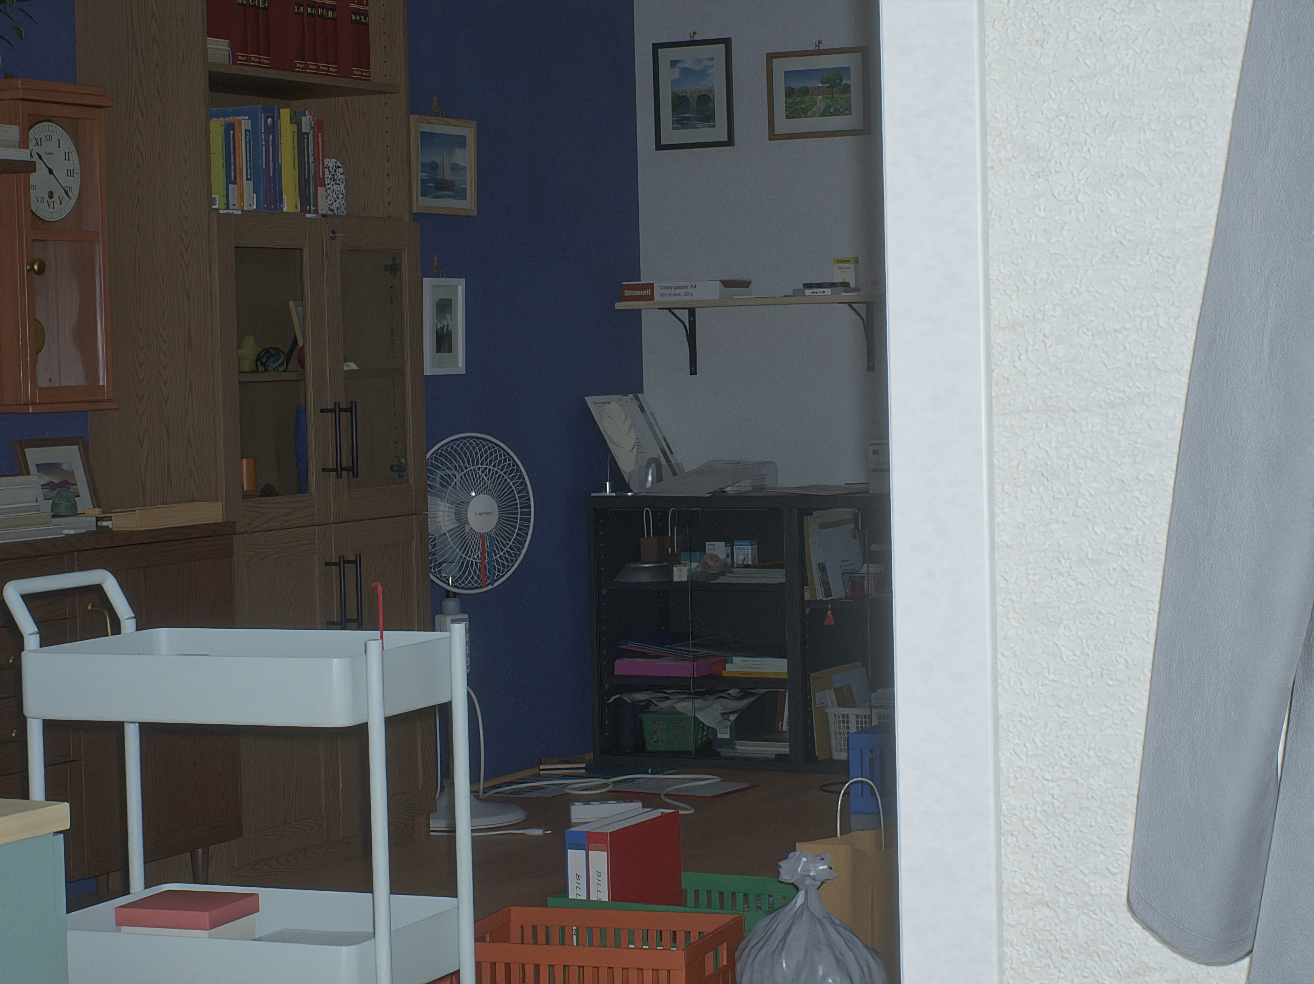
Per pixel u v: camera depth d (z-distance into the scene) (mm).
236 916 3601
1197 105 1762
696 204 8617
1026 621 1825
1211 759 1622
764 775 7981
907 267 1834
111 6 6370
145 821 6005
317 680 3295
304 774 6579
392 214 7003
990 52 1817
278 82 6634
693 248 8628
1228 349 1616
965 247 1817
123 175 6378
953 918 1842
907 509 1842
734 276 8575
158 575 6045
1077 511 1807
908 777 1850
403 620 6938
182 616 6116
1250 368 1583
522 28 8107
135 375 6390
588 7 8434
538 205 8182
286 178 6726
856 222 8401
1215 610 1622
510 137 8049
